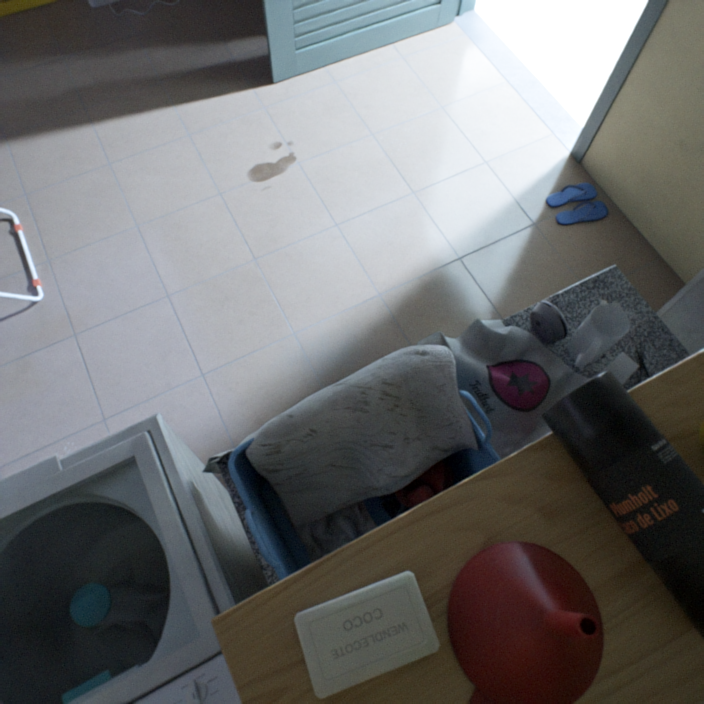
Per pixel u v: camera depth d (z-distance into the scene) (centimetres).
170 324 238.6
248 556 175.7
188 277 248.2
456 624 42.4
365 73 301.4
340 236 257.8
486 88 297.4
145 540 169.9
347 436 110.2
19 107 289.3
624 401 44.4
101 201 265.0
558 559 44.4
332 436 109.5
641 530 42.2
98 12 320.0
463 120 287.9
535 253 254.8
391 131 284.4
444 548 45.8
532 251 255.2
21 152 277.0
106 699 103.0
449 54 307.9
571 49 310.2
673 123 221.6
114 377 228.5
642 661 42.5
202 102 291.8
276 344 235.1
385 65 304.0
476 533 46.3
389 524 46.5
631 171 250.1
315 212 263.3
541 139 283.1
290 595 44.2
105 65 302.4
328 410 108.2
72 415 221.8
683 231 238.4
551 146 281.1
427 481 112.7
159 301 243.1
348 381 110.6
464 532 46.3
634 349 138.5
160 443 124.4
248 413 222.6
